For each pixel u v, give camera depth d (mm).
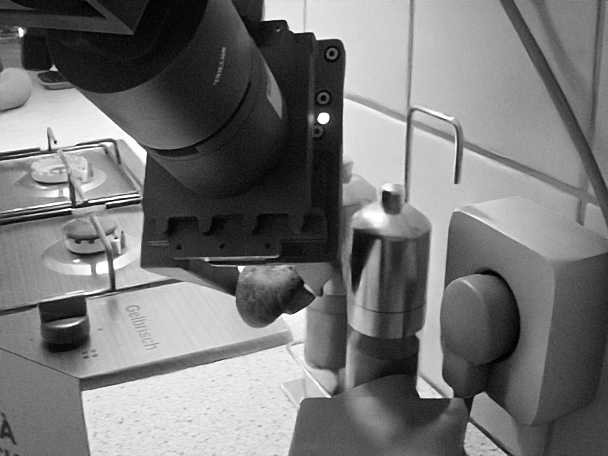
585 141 317
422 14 432
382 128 493
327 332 425
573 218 340
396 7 456
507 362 338
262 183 305
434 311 463
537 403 320
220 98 240
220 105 243
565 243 315
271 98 281
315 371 435
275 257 305
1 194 813
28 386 208
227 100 244
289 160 305
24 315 549
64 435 206
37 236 697
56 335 491
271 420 441
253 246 305
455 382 342
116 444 414
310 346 438
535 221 340
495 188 392
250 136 273
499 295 328
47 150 944
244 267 390
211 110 241
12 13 209
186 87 222
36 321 530
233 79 242
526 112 361
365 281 365
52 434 208
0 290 587
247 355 511
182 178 289
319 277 340
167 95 219
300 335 538
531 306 317
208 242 310
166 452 410
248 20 316
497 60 376
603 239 321
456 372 340
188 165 269
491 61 381
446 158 431
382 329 368
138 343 506
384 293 362
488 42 380
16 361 208
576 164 334
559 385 321
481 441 421
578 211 338
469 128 406
